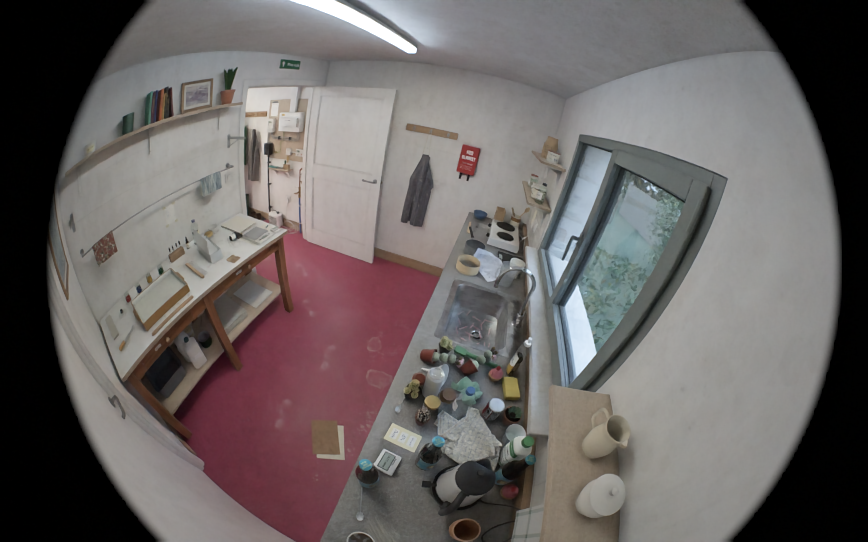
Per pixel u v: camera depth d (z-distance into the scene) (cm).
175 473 35.3
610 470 36.1
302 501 95.7
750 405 12.4
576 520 26.9
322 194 289.5
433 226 299.6
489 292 169.2
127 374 44.8
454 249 205.6
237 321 165.9
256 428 125.5
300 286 257.8
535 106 212.2
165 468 30.2
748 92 13.8
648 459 29.8
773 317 13.3
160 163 88.7
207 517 25.7
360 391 181.2
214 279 122.3
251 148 283.3
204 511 28.2
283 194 324.2
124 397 32.1
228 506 53.6
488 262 200.2
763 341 14.5
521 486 67.2
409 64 214.4
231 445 104.8
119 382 37.1
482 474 55.7
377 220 311.7
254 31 76.0
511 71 167.3
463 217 286.4
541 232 194.6
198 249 137.4
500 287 176.3
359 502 56.7
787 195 10.4
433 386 92.6
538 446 78.7
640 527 18.2
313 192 290.8
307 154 266.1
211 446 94.8
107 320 50.5
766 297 15.9
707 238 34.5
